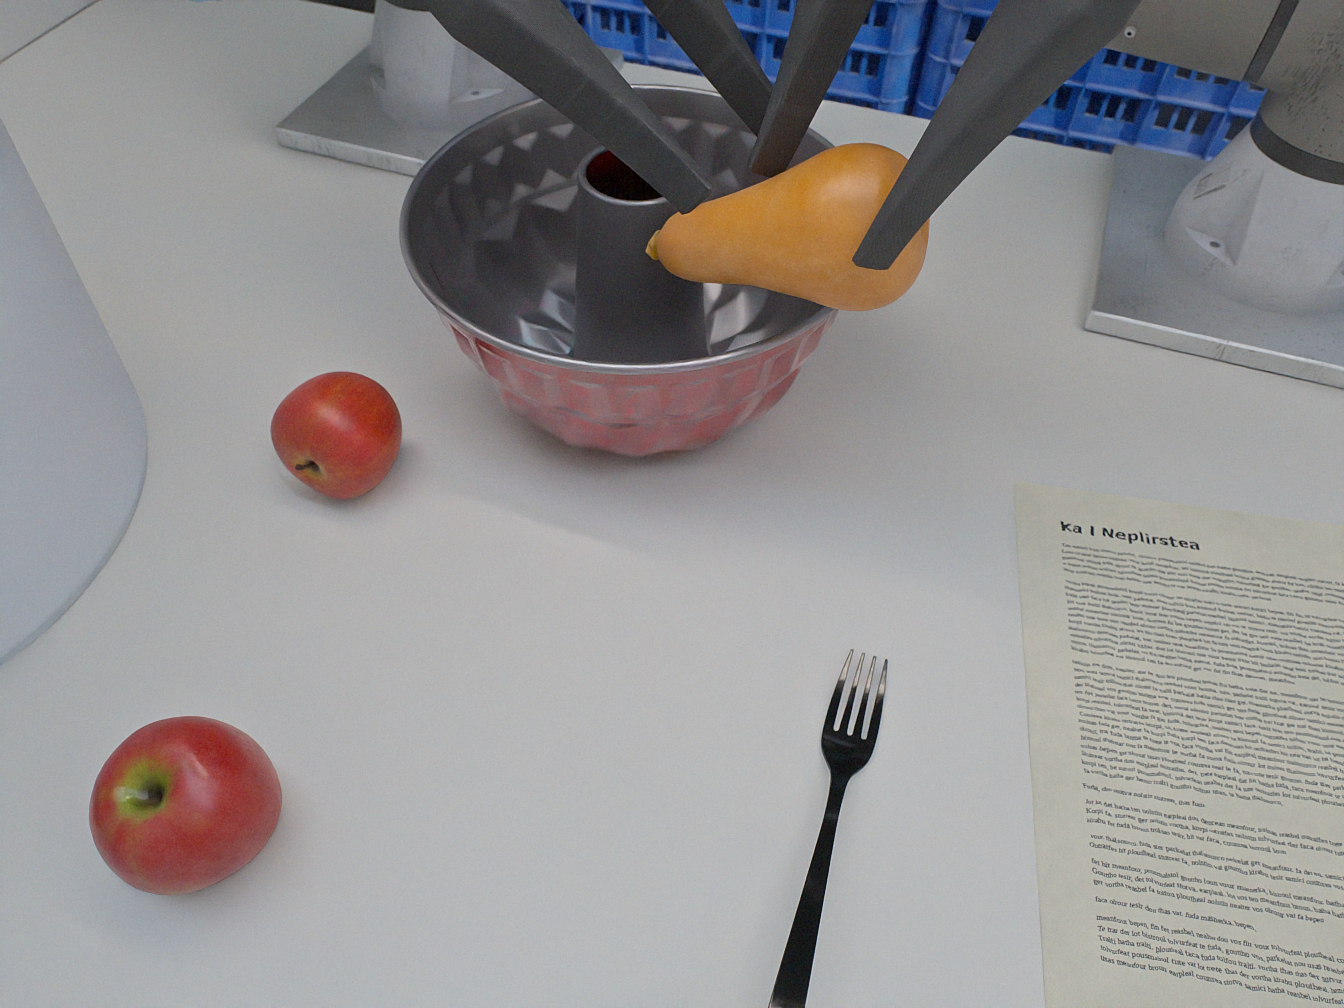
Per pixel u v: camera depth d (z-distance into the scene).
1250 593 0.506
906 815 0.433
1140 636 0.490
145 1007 0.384
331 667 0.478
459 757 0.449
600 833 0.428
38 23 0.863
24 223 0.432
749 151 0.595
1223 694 0.470
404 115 0.745
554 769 0.446
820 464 0.560
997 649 0.486
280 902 0.409
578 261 0.533
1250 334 0.607
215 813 0.373
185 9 0.900
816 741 0.455
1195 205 0.633
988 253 0.682
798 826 0.430
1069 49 0.311
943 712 0.464
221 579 0.510
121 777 0.379
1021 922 0.405
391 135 0.742
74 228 0.695
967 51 1.317
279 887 0.413
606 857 0.421
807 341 0.495
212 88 0.814
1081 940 0.401
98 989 0.388
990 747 0.453
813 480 0.553
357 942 0.400
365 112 0.762
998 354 0.618
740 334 0.610
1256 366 0.607
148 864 0.368
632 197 0.551
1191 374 0.607
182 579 0.510
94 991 0.388
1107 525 0.533
